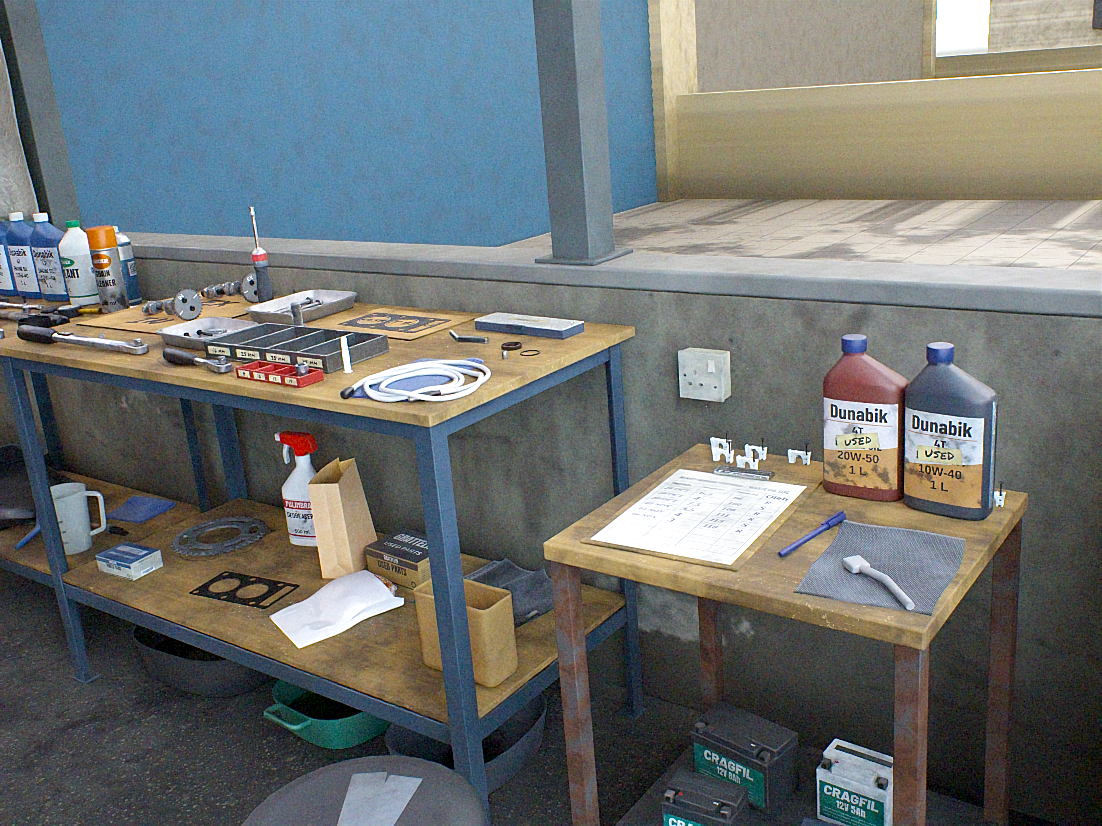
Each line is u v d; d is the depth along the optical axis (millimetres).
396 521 2601
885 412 1504
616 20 8992
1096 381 1597
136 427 3152
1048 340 1619
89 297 2860
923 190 8657
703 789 1639
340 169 6775
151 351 2116
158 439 3103
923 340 1729
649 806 1773
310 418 1779
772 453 1947
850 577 1337
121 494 3117
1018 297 1623
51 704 2449
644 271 1991
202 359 1950
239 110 6140
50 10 5224
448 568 1686
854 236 7351
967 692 1859
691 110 9626
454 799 1396
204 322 2242
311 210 6634
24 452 2373
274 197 6389
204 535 2621
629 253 2160
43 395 3296
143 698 2441
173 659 2413
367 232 7019
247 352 1955
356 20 6753
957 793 1926
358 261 2418
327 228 6745
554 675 1967
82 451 3371
